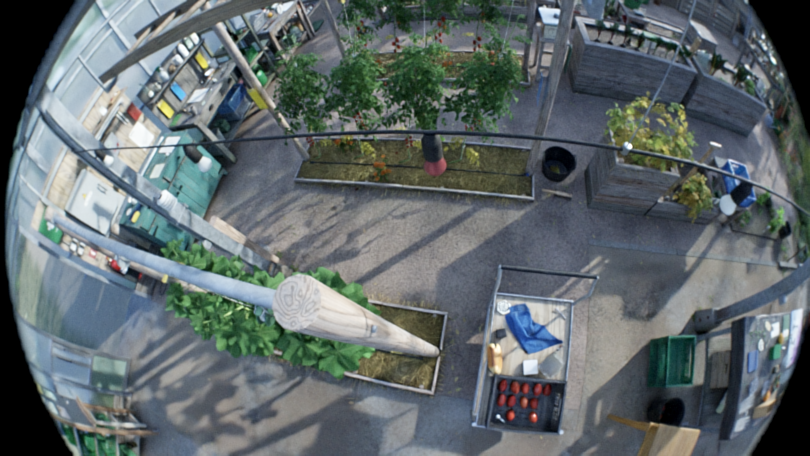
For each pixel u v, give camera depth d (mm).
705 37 2783
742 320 1249
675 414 1579
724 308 1610
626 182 2101
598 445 1760
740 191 385
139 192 1246
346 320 466
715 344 1628
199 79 3057
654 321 2062
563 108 3107
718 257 2109
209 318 1069
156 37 790
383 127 3365
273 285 1435
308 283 396
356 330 518
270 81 4248
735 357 1219
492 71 1736
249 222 3137
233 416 2278
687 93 2643
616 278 2282
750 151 2444
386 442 2062
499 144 2939
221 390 2398
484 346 2071
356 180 3055
